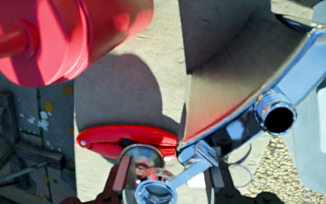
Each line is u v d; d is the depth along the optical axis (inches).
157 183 5.67
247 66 5.91
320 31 3.83
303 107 16.41
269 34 5.87
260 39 6.30
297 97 4.45
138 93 11.10
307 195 34.12
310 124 16.86
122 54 10.43
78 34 3.72
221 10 8.98
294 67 4.21
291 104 4.09
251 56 6.13
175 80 10.56
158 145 12.14
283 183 33.73
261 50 5.76
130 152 11.56
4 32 3.09
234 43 8.44
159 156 11.40
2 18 3.42
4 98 37.89
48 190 49.06
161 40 9.91
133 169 6.14
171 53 10.08
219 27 9.29
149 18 8.84
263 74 4.84
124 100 11.37
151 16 9.12
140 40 10.04
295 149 18.00
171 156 11.73
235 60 7.03
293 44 4.34
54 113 39.59
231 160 11.86
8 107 38.65
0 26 3.49
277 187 34.21
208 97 6.46
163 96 10.97
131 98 11.27
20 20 3.28
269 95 4.32
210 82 7.31
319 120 16.35
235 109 4.88
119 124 11.98
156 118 11.50
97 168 13.53
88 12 3.82
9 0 3.27
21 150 42.52
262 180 34.03
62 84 36.91
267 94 4.42
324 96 15.35
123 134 11.63
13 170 45.82
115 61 10.62
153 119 11.55
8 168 48.79
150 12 8.69
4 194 54.19
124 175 5.38
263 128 4.21
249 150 11.45
